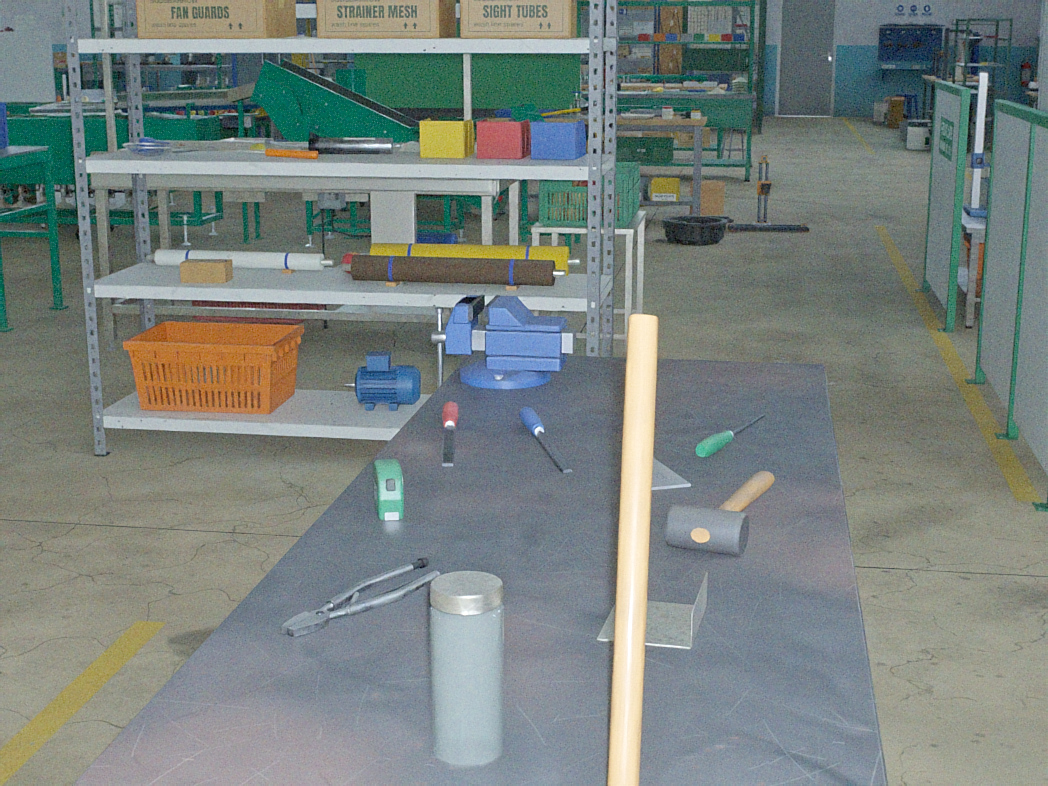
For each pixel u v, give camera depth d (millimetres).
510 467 2210
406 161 4960
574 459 2251
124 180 6792
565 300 4907
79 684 3457
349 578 1764
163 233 7624
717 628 1617
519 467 2210
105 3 6629
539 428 2365
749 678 1493
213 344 5203
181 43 4903
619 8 23097
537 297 4920
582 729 1384
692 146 16910
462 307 2687
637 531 1186
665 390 2678
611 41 4992
